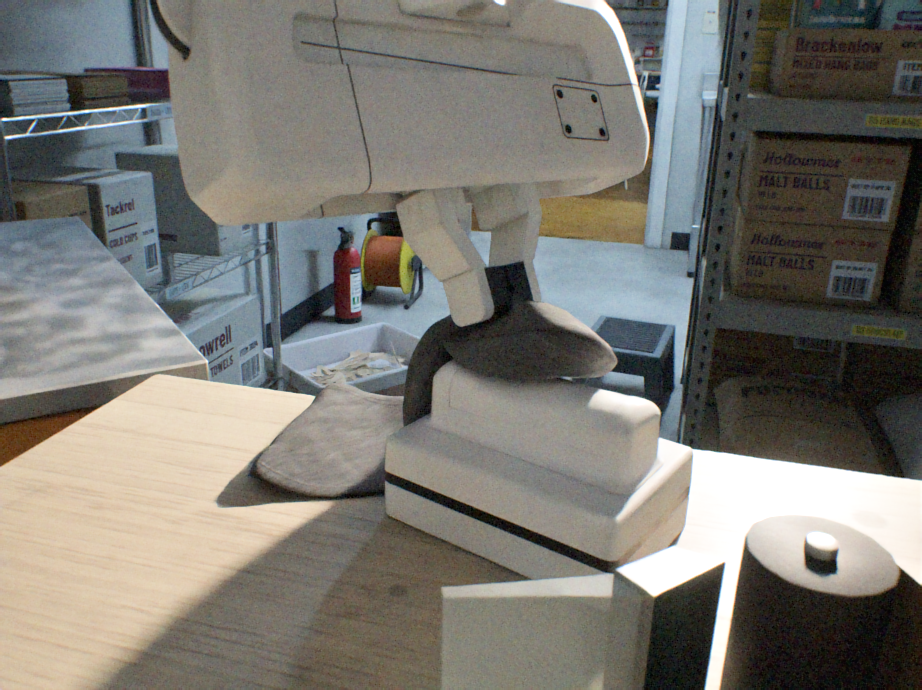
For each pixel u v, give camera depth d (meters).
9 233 0.776
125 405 0.396
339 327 3.239
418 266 3.584
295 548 0.288
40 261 0.684
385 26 0.269
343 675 0.231
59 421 0.450
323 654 0.238
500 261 0.309
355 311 3.272
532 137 0.303
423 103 0.270
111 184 1.599
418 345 0.306
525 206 0.304
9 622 0.248
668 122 4.391
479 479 0.275
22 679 0.227
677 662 0.192
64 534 0.293
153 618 0.252
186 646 0.240
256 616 0.253
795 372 2.344
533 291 0.301
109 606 0.256
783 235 1.726
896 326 1.681
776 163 1.680
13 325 0.533
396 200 0.293
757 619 0.195
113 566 0.276
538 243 4.686
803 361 2.327
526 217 0.305
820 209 1.686
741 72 1.602
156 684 0.226
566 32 0.327
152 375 0.468
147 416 0.385
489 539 0.279
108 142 2.043
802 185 1.681
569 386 0.282
